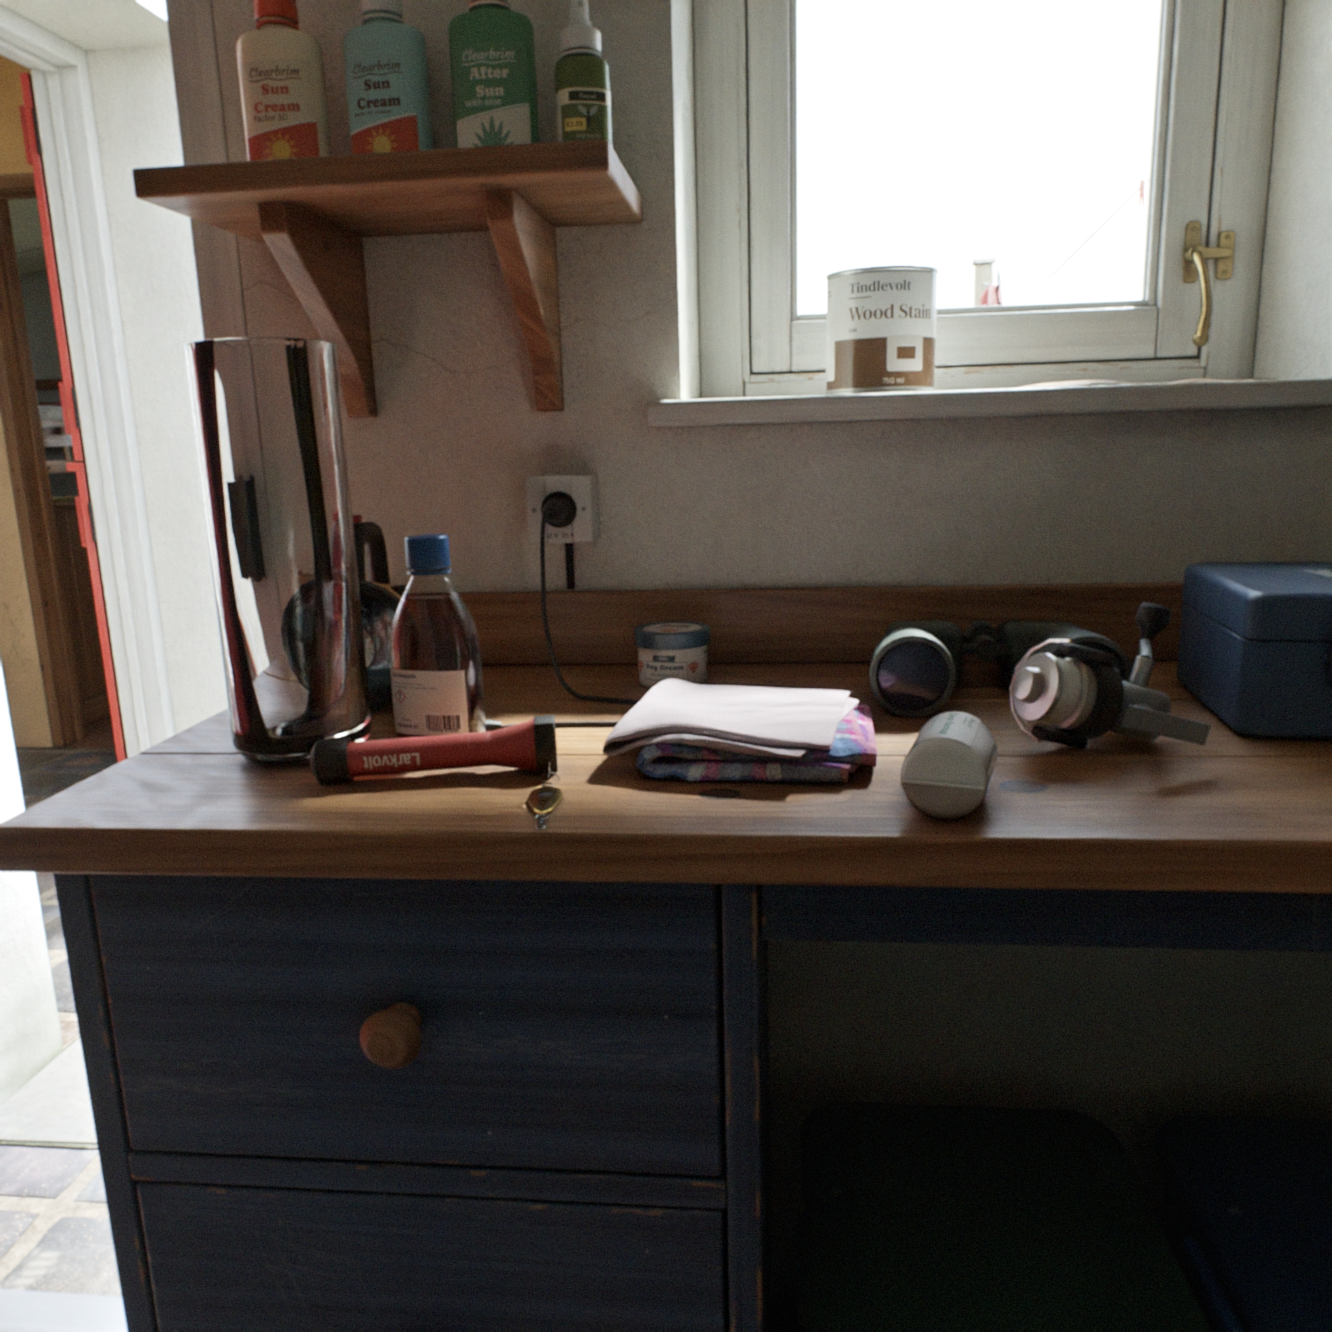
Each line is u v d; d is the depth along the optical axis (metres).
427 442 1.022
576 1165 0.676
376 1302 0.715
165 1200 0.716
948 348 1.190
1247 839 0.559
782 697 0.800
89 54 2.549
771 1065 1.125
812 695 0.801
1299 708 0.717
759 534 1.008
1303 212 1.052
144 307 2.666
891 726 0.790
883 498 0.989
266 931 0.664
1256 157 1.117
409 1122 0.682
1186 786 0.642
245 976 0.672
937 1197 0.897
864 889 0.622
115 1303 1.411
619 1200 0.678
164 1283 0.731
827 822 0.601
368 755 0.687
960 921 0.619
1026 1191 0.901
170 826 0.627
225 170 0.793
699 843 0.589
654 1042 0.652
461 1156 0.684
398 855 0.610
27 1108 1.834
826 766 0.659
